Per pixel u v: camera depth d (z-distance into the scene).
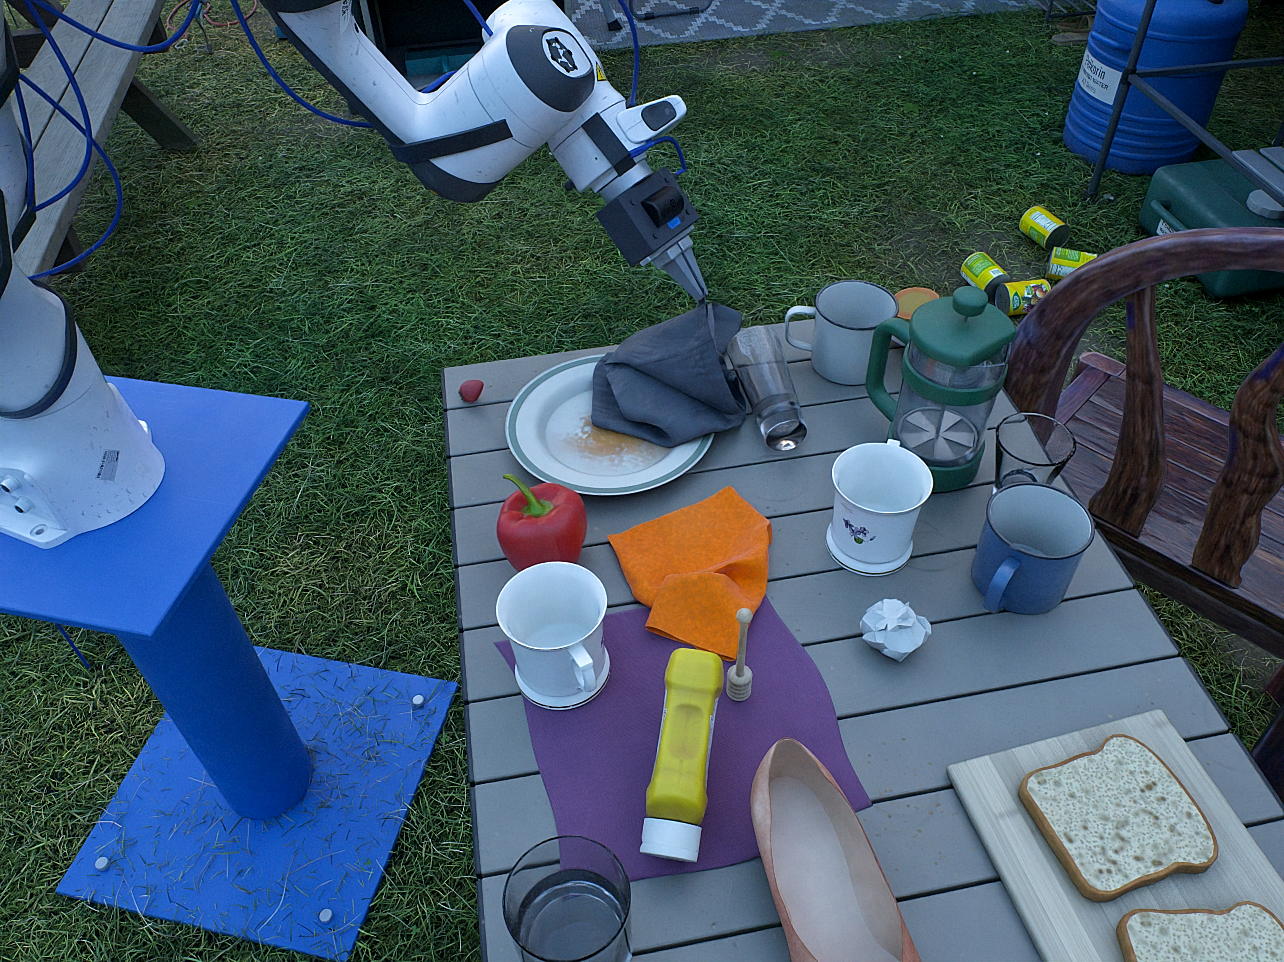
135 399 1.179
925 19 3.602
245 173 2.904
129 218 2.763
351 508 1.957
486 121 0.877
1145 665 0.844
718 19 3.645
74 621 0.952
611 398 1.090
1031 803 0.735
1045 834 0.726
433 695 1.643
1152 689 0.827
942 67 3.325
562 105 0.875
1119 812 0.728
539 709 0.827
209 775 1.437
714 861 0.733
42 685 1.687
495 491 1.007
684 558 0.938
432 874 1.440
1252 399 1.070
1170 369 2.202
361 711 1.625
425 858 1.462
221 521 1.038
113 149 3.054
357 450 2.077
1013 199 2.721
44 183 2.014
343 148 3.018
